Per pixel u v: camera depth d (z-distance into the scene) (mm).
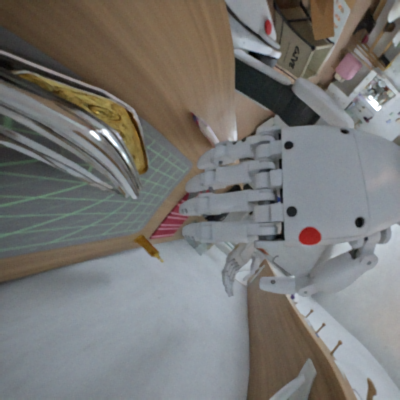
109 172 98
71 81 86
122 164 98
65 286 175
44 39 82
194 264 472
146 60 97
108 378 145
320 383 133
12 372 137
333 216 69
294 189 74
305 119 453
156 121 130
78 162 95
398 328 823
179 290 284
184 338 195
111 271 203
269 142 88
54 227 136
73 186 119
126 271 215
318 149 76
